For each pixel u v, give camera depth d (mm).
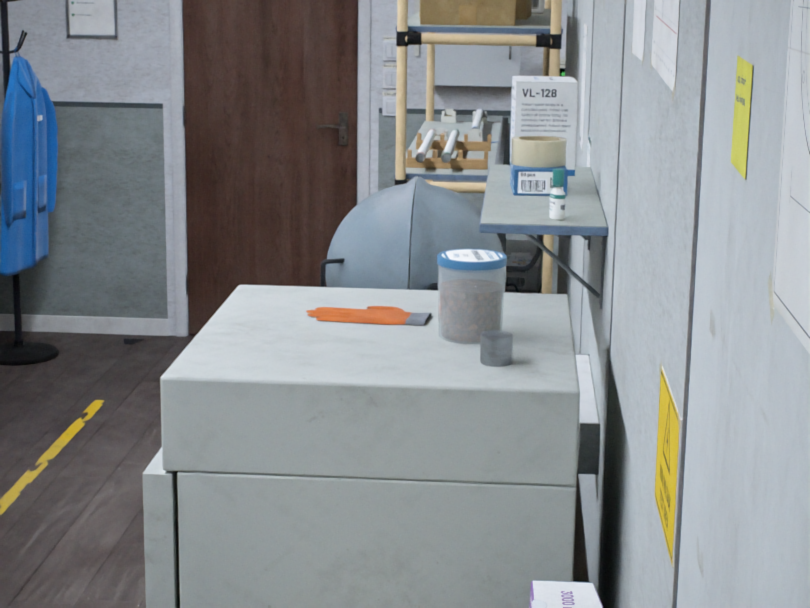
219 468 2038
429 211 3621
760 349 953
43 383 6574
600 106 2959
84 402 6311
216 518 2054
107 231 7314
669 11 1606
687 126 1408
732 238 1092
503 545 2032
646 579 1684
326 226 7231
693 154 1353
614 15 2592
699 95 1321
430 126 5370
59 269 7375
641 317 1855
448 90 7043
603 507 2483
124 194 7268
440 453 2010
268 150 7171
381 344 2193
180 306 7356
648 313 1760
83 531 4933
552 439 1994
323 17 7014
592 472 2662
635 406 1905
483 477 2013
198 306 7366
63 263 7366
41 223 6946
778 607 863
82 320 7411
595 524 2703
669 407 1479
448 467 2013
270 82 7099
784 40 900
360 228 3643
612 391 2352
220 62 7096
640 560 1767
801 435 810
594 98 3211
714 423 1159
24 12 7111
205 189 7235
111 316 7408
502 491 2015
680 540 1364
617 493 2176
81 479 5409
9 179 6594
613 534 2233
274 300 2455
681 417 1385
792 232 850
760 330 956
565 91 3096
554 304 2453
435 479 2019
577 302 3771
